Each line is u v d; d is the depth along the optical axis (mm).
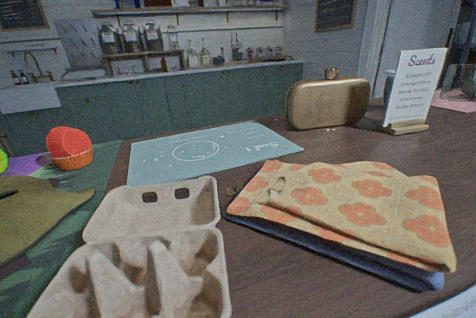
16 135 2369
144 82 2562
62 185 339
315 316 152
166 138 490
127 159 411
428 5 2032
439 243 157
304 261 192
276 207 226
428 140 395
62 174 372
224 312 131
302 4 2875
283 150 392
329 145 405
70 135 372
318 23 2661
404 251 160
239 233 227
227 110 3025
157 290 146
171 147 441
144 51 2943
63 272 164
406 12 2005
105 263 143
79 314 156
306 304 160
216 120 3041
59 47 2644
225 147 420
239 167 354
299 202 223
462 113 516
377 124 487
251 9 3025
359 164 310
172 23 2939
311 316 153
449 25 2194
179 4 2745
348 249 184
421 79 405
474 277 166
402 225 182
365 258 180
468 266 175
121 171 369
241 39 3276
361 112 484
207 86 2819
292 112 457
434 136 409
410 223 181
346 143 408
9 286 188
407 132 427
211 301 159
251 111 3146
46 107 2324
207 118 2980
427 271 156
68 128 377
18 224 222
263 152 391
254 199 251
